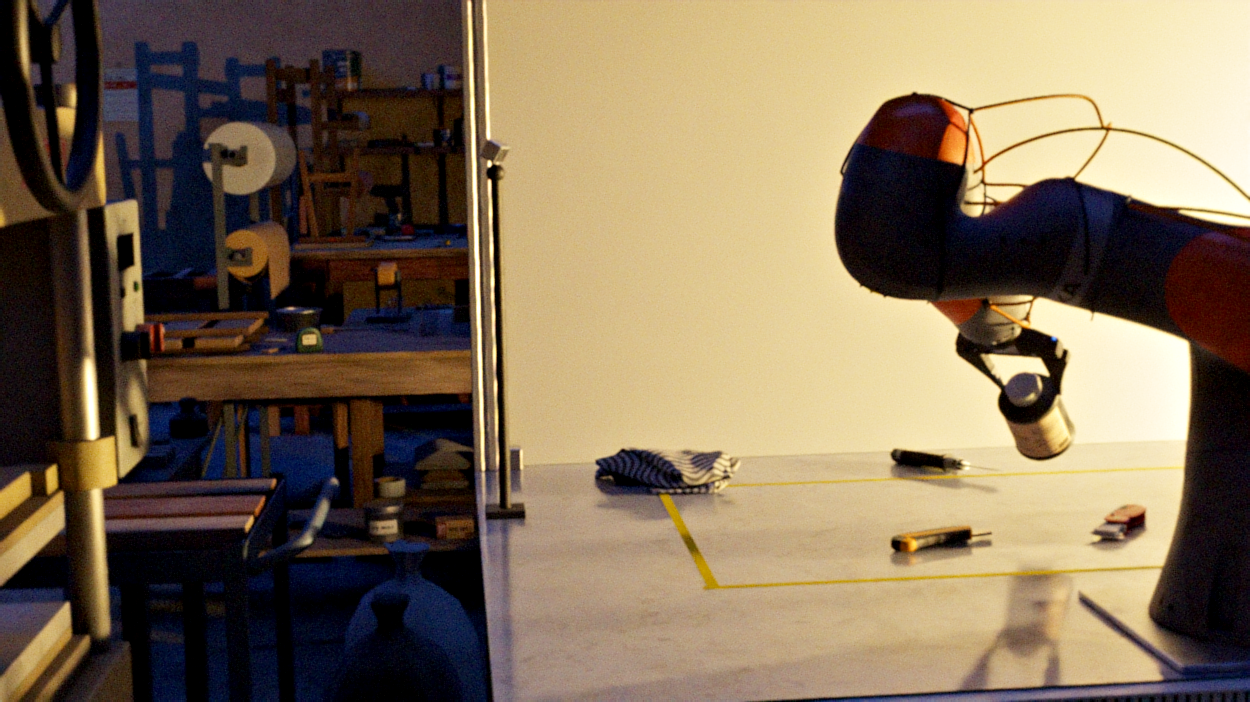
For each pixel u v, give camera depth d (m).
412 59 10.412
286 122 10.401
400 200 10.506
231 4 10.296
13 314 2.268
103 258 2.268
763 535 2.522
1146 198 3.127
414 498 5.825
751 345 3.086
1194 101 3.115
